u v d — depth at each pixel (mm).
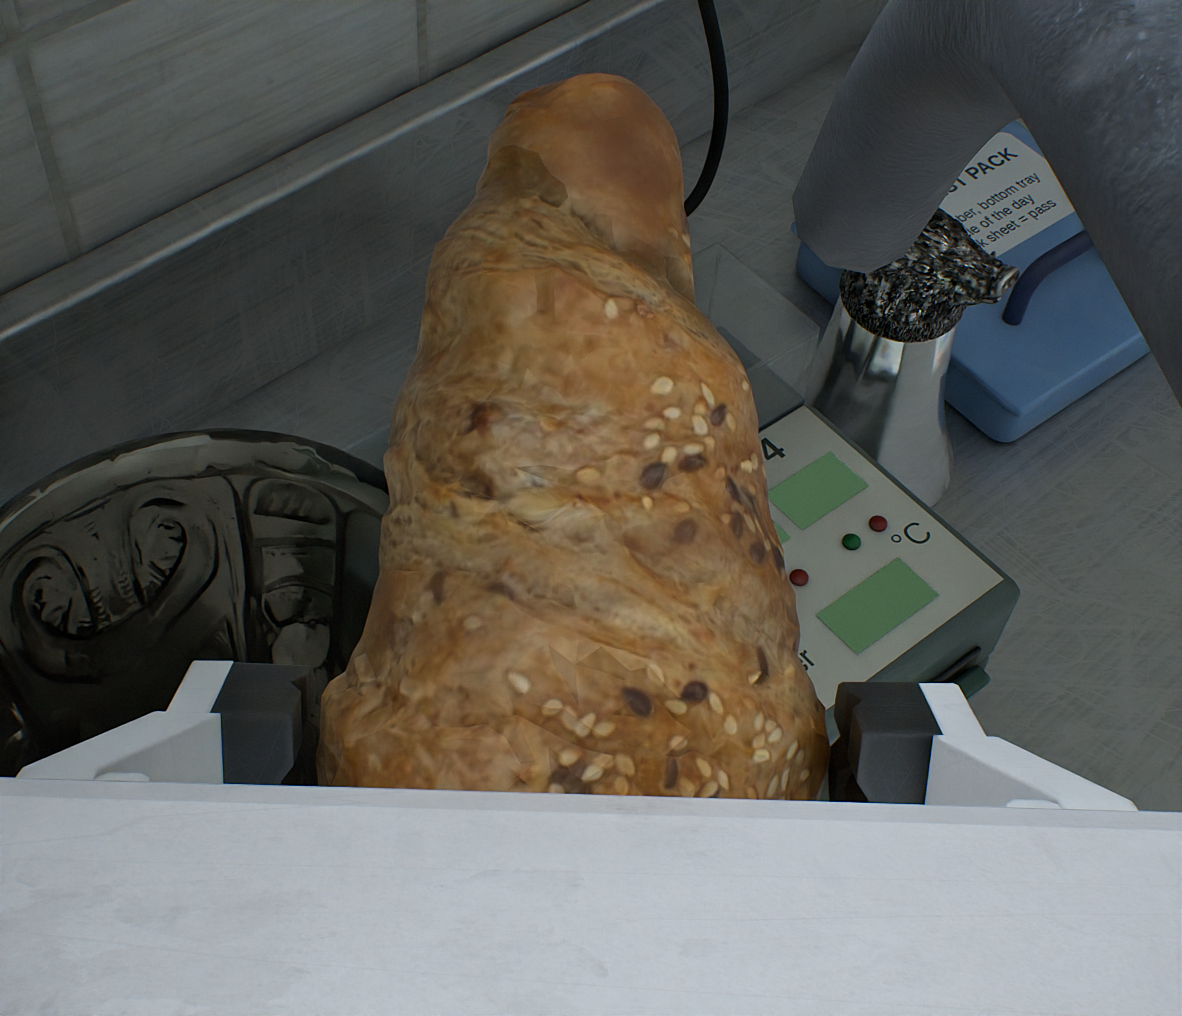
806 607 488
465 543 184
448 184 625
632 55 655
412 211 621
